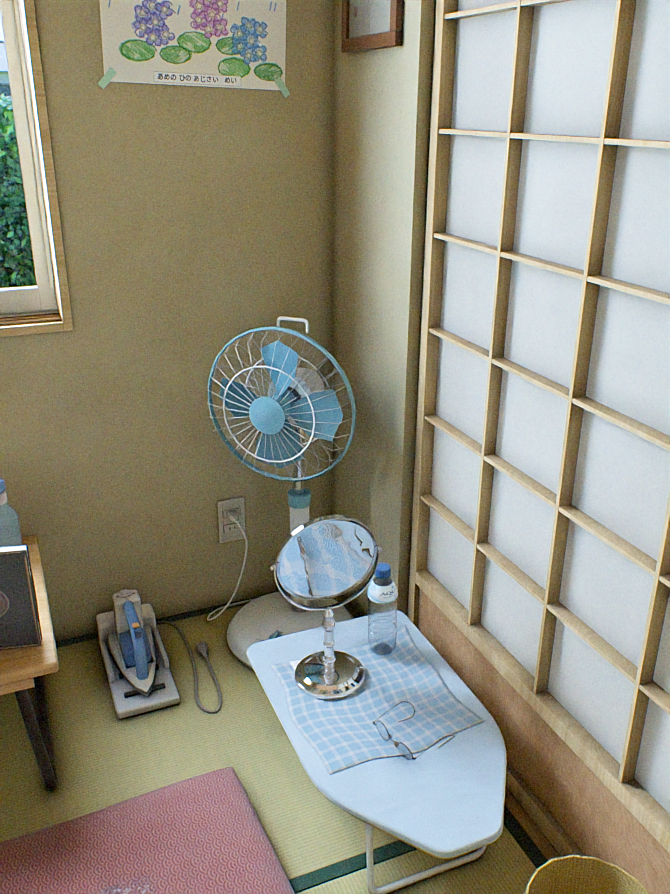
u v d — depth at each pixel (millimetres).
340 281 2056
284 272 2040
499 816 1360
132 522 2121
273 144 1917
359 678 1661
